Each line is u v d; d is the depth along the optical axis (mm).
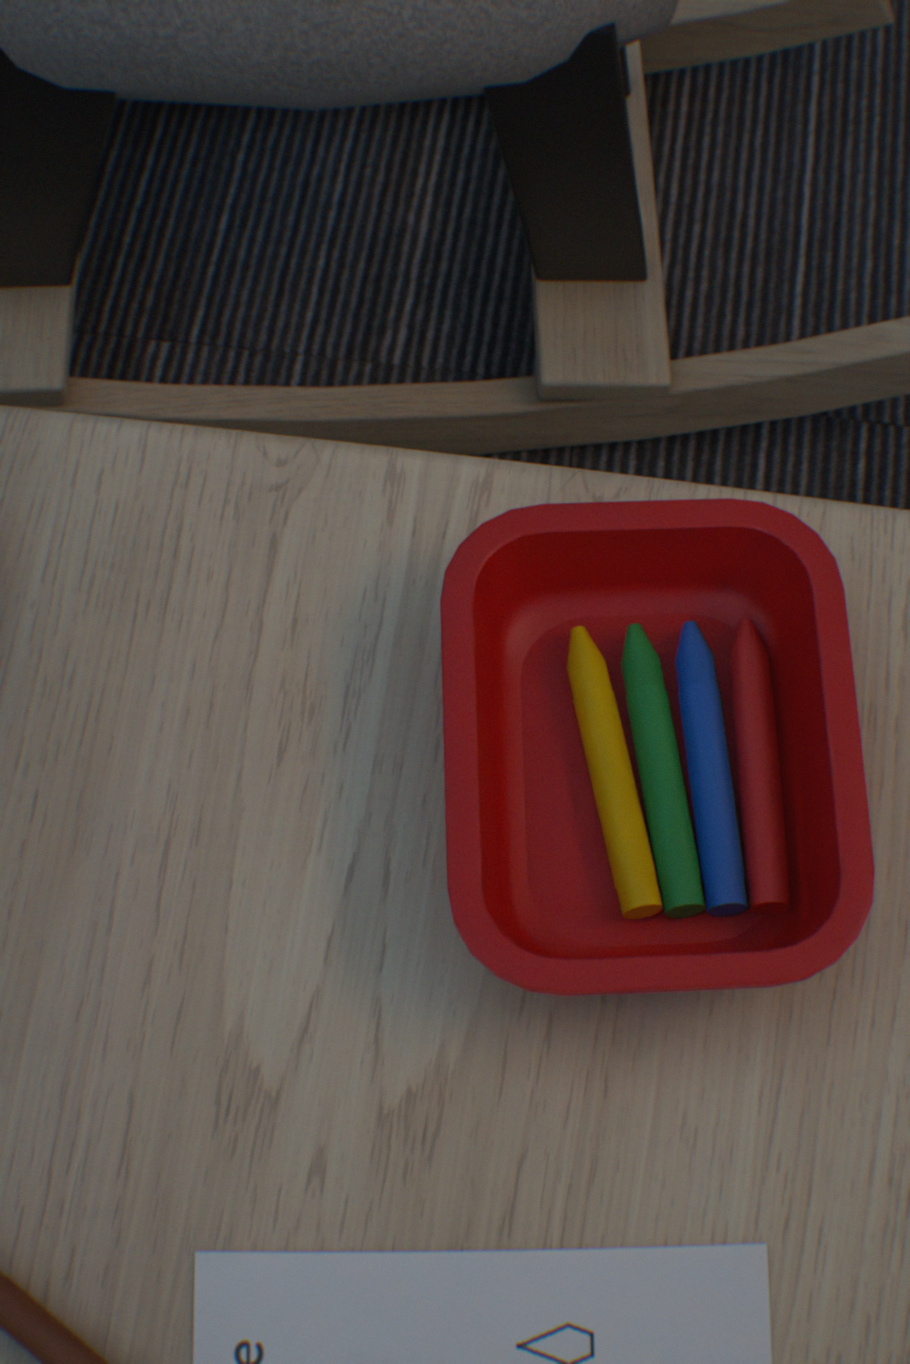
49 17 938
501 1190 555
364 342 1236
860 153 1289
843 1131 560
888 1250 546
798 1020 573
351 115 1308
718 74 1317
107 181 1291
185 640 624
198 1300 543
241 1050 573
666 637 616
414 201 1278
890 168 1284
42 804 603
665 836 579
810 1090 565
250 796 603
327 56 961
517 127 1043
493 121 1040
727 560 610
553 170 1076
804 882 580
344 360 1232
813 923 563
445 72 986
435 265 1258
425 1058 571
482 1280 544
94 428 655
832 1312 539
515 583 611
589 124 1043
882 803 599
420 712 613
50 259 1128
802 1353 535
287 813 601
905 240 1261
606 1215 552
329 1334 539
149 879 593
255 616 627
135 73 978
